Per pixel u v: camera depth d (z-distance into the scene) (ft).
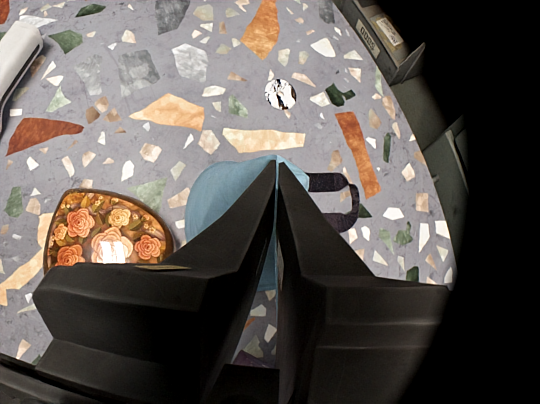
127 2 1.593
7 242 1.461
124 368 0.191
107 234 1.094
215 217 0.571
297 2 1.259
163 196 1.280
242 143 1.217
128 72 1.481
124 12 1.581
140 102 1.421
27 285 1.374
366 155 0.996
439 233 0.766
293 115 1.161
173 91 1.380
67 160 1.468
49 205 1.440
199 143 1.282
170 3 1.504
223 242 0.241
